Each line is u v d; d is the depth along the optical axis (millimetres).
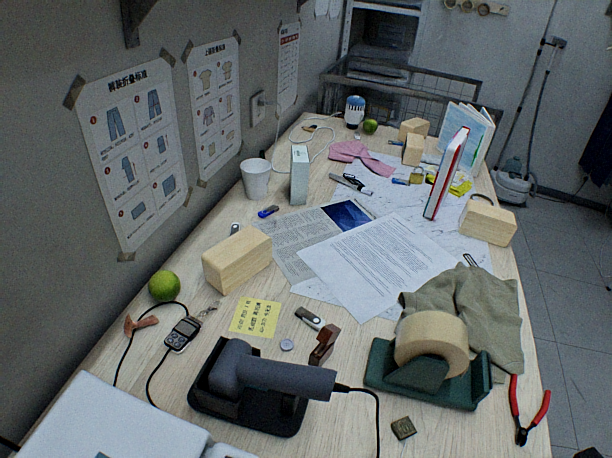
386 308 586
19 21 264
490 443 400
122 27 400
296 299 592
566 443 1133
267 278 626
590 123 2317
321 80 1318
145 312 537
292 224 758
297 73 1187
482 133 929
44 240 373
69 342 444
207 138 711
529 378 481
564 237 2317
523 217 2486
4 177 300
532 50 2178
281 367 363
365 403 449
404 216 813
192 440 258
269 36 870
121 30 400
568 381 1370
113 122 441
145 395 430
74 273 435
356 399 453
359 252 695
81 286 453
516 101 2453
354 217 793
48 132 342
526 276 1951
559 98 2307
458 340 386
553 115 2403
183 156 642
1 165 293
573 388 1338
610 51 1956
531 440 399
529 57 2217
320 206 820
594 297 1823
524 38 2149
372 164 1005
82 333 470
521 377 483
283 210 798
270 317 557
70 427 248
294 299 591
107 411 267
